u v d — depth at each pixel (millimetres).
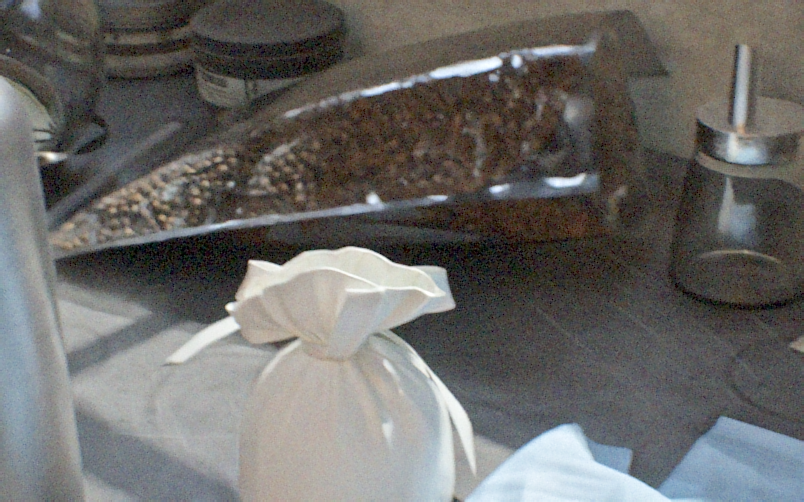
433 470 563
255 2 1033
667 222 826
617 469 610
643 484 564
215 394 675
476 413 655
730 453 616
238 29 980
